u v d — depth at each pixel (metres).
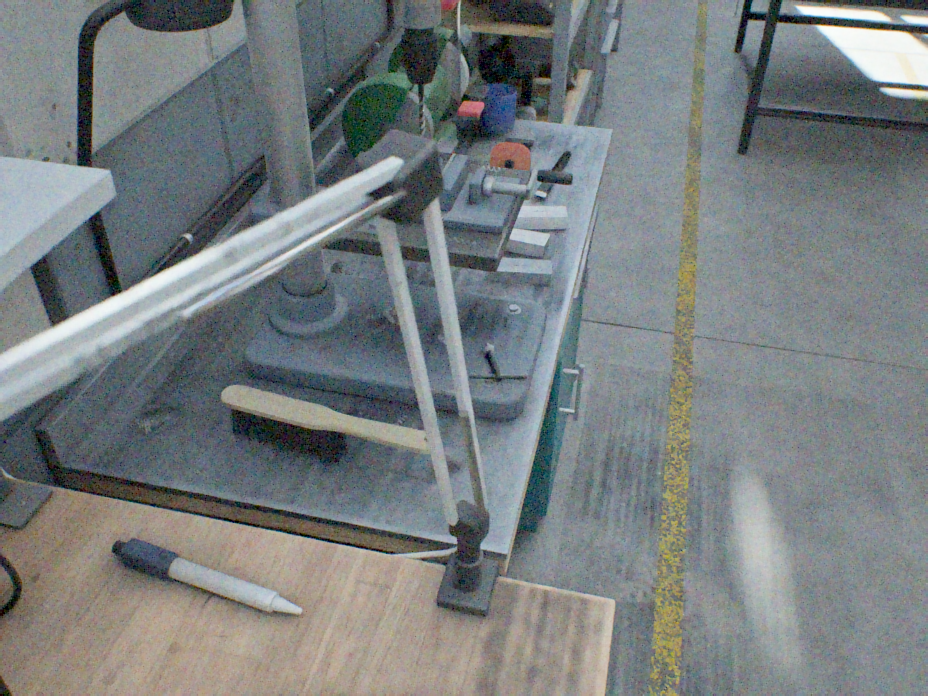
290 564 0.833
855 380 2.473
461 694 0.727
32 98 0.929
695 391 2.425
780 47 4.809
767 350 2.581
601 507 2.075
